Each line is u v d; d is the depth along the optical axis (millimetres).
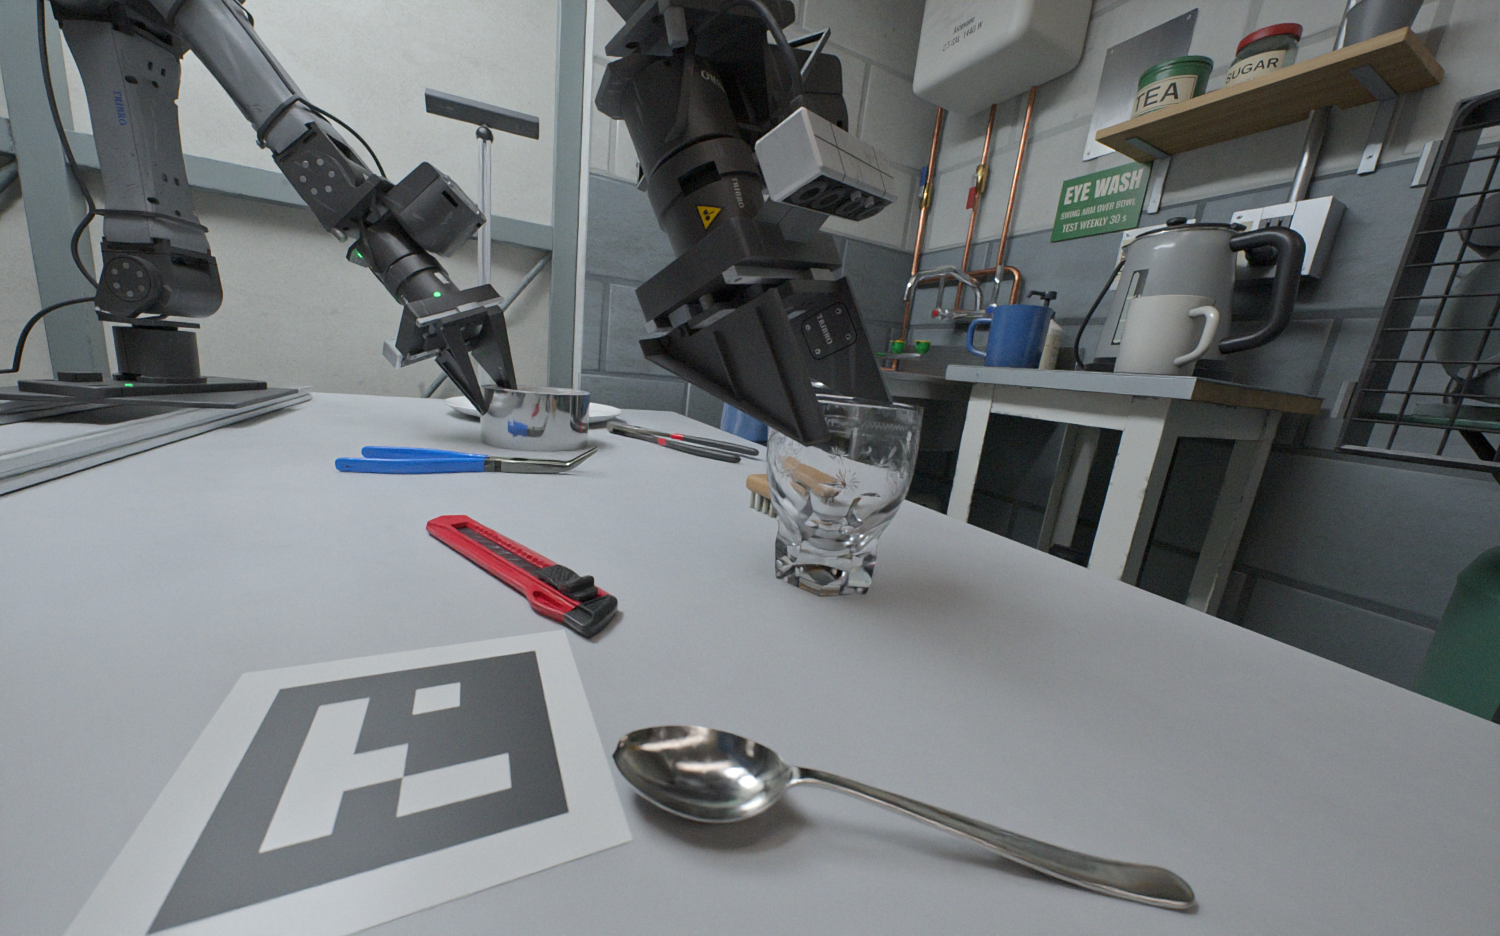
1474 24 625
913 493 1232
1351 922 116
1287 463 769
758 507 403
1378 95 674
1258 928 113
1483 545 620
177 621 186
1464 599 406
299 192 498
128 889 99
